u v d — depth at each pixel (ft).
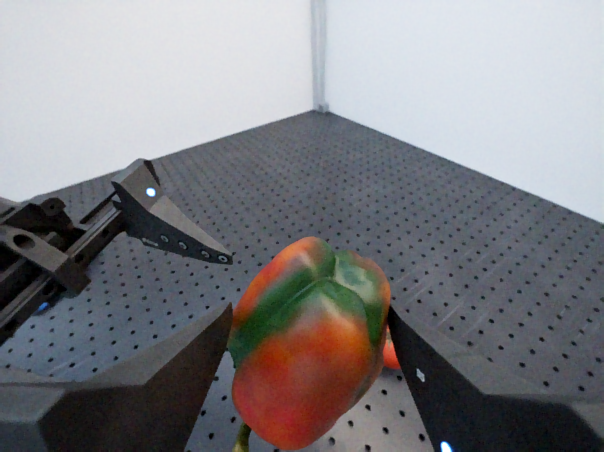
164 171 2.294
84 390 0.165
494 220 1.608
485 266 1.346
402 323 0.333
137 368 0.236
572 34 1.307
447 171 2.021
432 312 1.180
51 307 1.321
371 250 1.476
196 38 2.174
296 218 1.718
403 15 1.961
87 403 0.167
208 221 1.751
